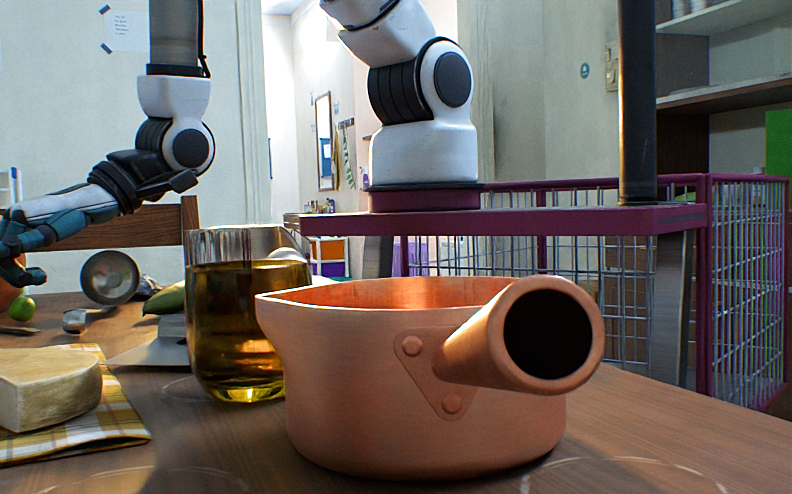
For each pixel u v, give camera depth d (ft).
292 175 25.875
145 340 2.336
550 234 2.857
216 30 9.664
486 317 0.616
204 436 1.331
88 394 1.455
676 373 2.997
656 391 1.533
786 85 6.127
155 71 2.775
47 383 1.364
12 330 2.549
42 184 9.074
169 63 2.776
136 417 1.449
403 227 3.267
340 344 1.068
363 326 1.049
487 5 10.921
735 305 3.670
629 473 1.087
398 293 1.477
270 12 25.048
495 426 1.062
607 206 3.082
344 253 20.652
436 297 1.479
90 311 2.527
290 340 1.152
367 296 1.458
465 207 3.400
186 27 2.777
